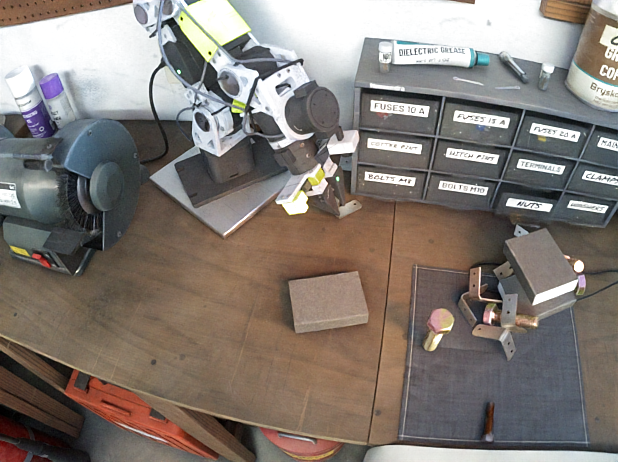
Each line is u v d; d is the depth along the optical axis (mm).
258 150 739
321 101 483
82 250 551
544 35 559
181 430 891
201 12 472
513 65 534
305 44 681
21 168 478
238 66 483
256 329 525
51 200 498
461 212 646
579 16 491
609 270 544
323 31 655
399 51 550
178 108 844
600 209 579
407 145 582
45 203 496
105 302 557
